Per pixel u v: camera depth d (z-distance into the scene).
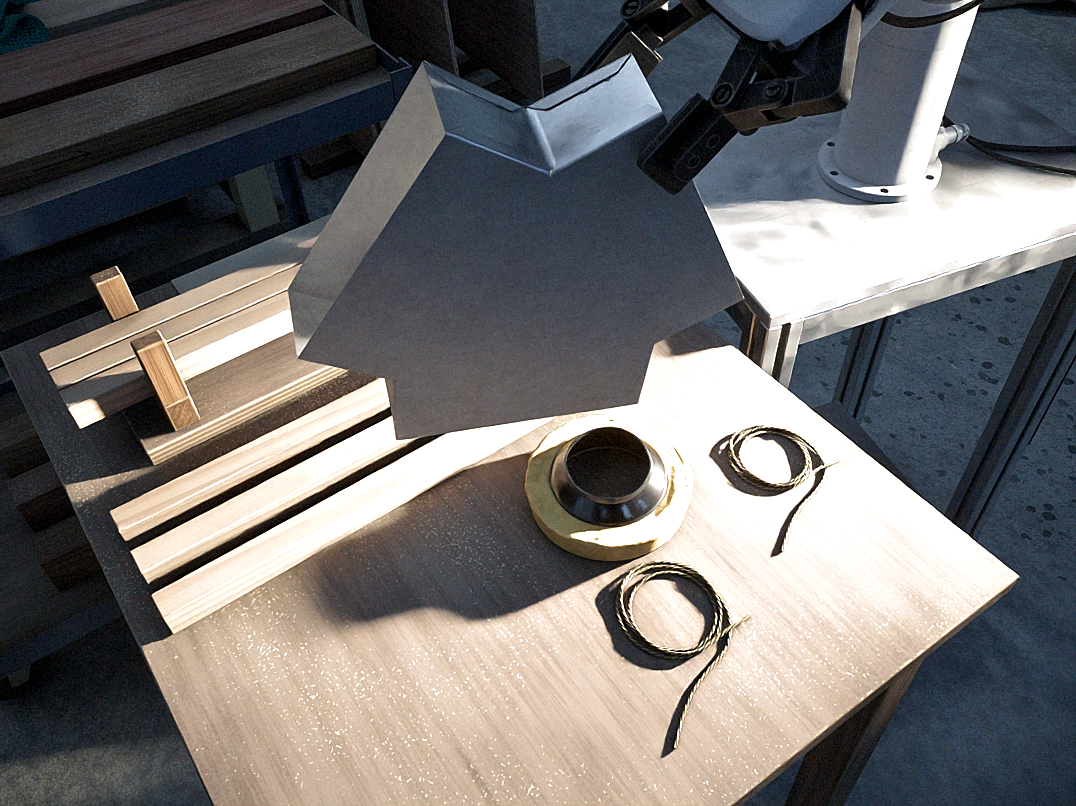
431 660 0.696
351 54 1.191
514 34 2.461
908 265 0.926
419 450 0.795
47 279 2.179
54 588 1.444
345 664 0.697
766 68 0.419
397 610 0.724
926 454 1.756
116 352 0.814
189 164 1.072
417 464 0.785
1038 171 1.022
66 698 1.486
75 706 1.477
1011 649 1.491
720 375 0.873
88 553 1.427
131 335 0.829
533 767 0.642
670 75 2.711
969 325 1.982
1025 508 1.669
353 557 0.757
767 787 1.359
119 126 1.083
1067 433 1.779
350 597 0.733
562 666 0.689
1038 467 1.728
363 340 0.494
